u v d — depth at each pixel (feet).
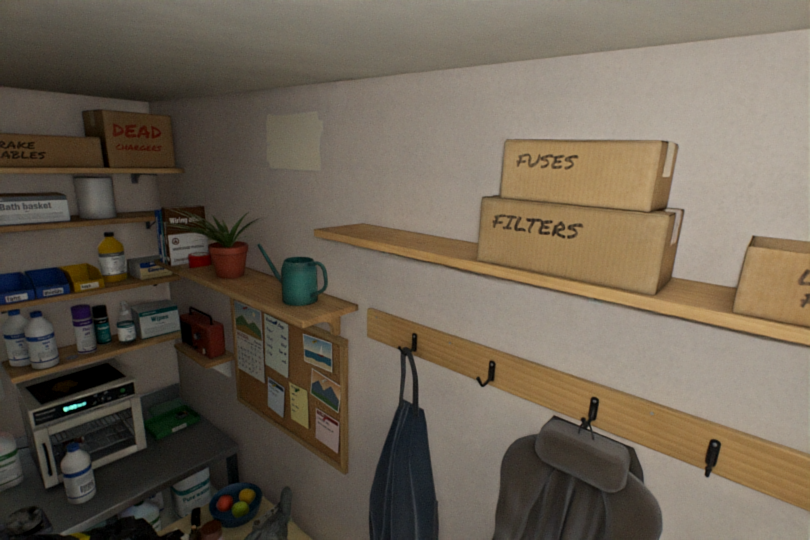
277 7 1.963
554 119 2.760
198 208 5.758
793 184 2.102
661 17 1.898
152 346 7.129
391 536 3.982
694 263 2.418
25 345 5.577
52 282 5.909
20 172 4.759
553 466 2.869
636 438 2.732
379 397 4.308
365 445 4.588
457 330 3.547
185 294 6.793
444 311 3.598
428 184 3.471
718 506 2.559
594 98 2.591
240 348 5.872
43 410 5.242
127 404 5.870
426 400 3.909
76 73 4.027
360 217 4.027
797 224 2.118
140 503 5.947
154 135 5.718
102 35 2.588
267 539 4.751
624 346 2.736
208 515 5.784
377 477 4.169
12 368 5.544
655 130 2.423
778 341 2.245
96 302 6.403
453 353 3.540
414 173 3.540
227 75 3.816
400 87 3.476
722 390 2.442
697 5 1.741
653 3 1.738
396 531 3.968
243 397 6.088
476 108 3.089
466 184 3.251
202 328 5.826
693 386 2.530
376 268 4.013
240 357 5.914
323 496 5.291
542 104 2.791
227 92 4.953
